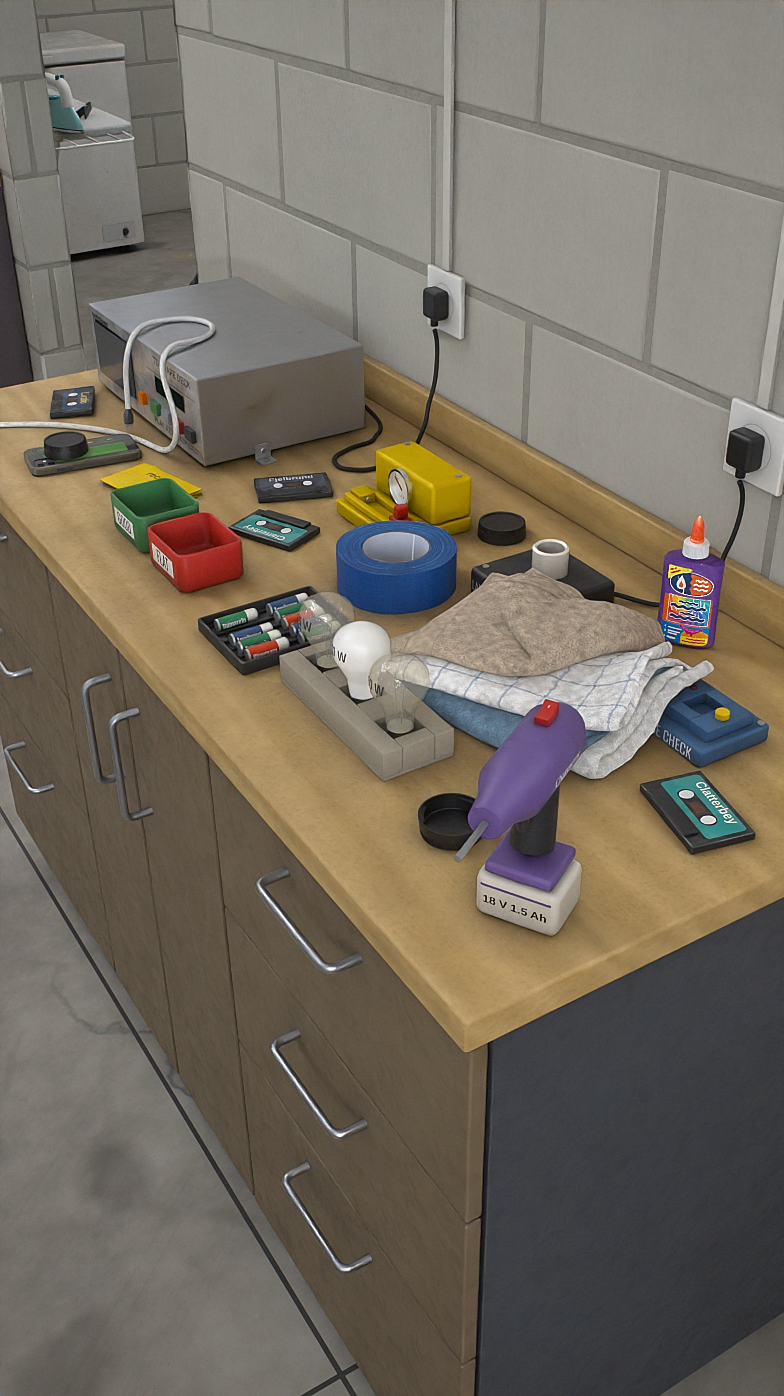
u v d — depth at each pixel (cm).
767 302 137.7
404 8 176.2
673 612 146.9
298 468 189.5
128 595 159.6
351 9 186.8
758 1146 143.3
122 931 206.1
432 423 197.0
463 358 188.9
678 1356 158.8
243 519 174.1
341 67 193.4
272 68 210.6
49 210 347.1
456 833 121.6
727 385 146.1
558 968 107.9
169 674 145.0
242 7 212.7
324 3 192.1
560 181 159.8
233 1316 180.3
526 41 157.6
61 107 395.3
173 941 180.4
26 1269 186.4
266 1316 180.3
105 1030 222.7
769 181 132.9
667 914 113.0
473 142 172.0
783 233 132.2
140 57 626.9
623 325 157.8
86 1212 193.9
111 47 561.5
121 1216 193.3
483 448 187.3
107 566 165.7
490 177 171.1
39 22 597.5
